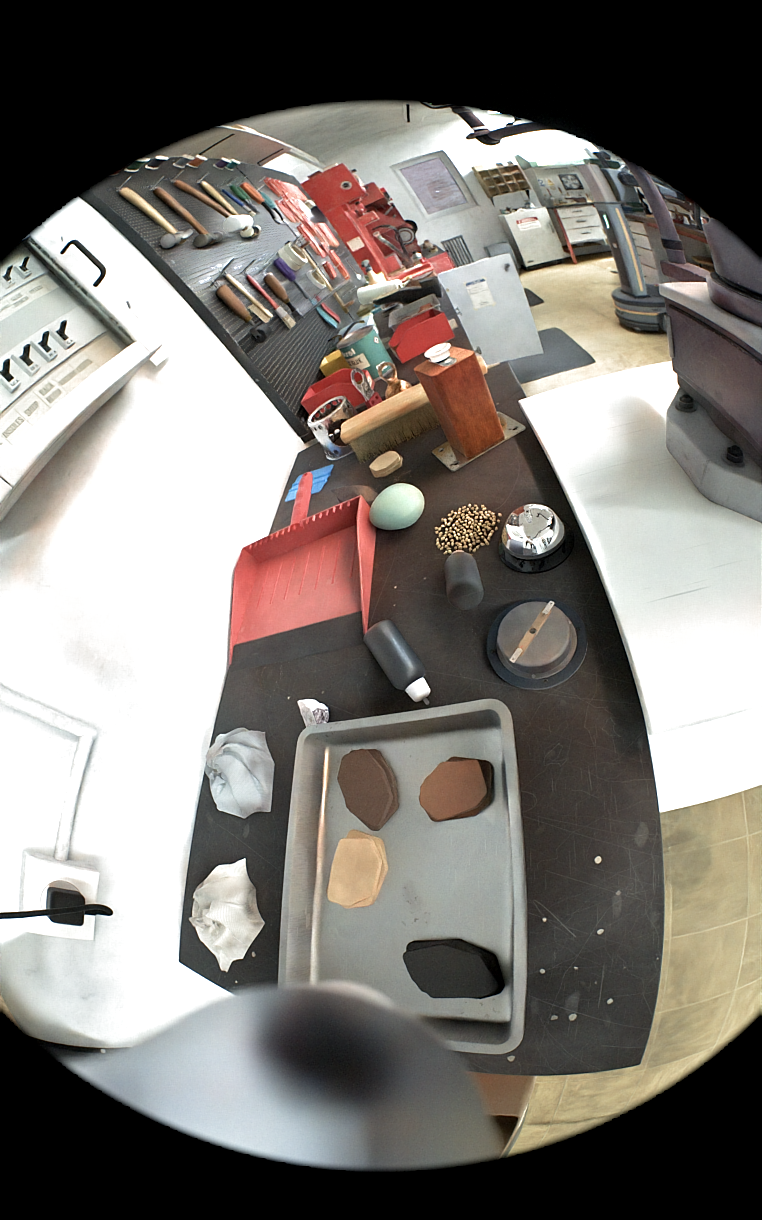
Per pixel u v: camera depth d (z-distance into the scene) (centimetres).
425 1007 20.9
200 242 50.9
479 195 262.5
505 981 19.9
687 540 26.8
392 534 49.9
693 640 23.4
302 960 25.8
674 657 23.7
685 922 59.7
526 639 30.8
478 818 27.5
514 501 42.1
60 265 20.2
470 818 27.8
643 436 34.1
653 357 156.6
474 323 182.0
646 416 35.1
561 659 29.6
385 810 30.1
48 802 27.9
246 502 66.2
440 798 28.4
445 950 21.9
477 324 182.1
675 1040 37.9
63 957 21.5
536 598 34.2
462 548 42.5
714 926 54.2
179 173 36.1
